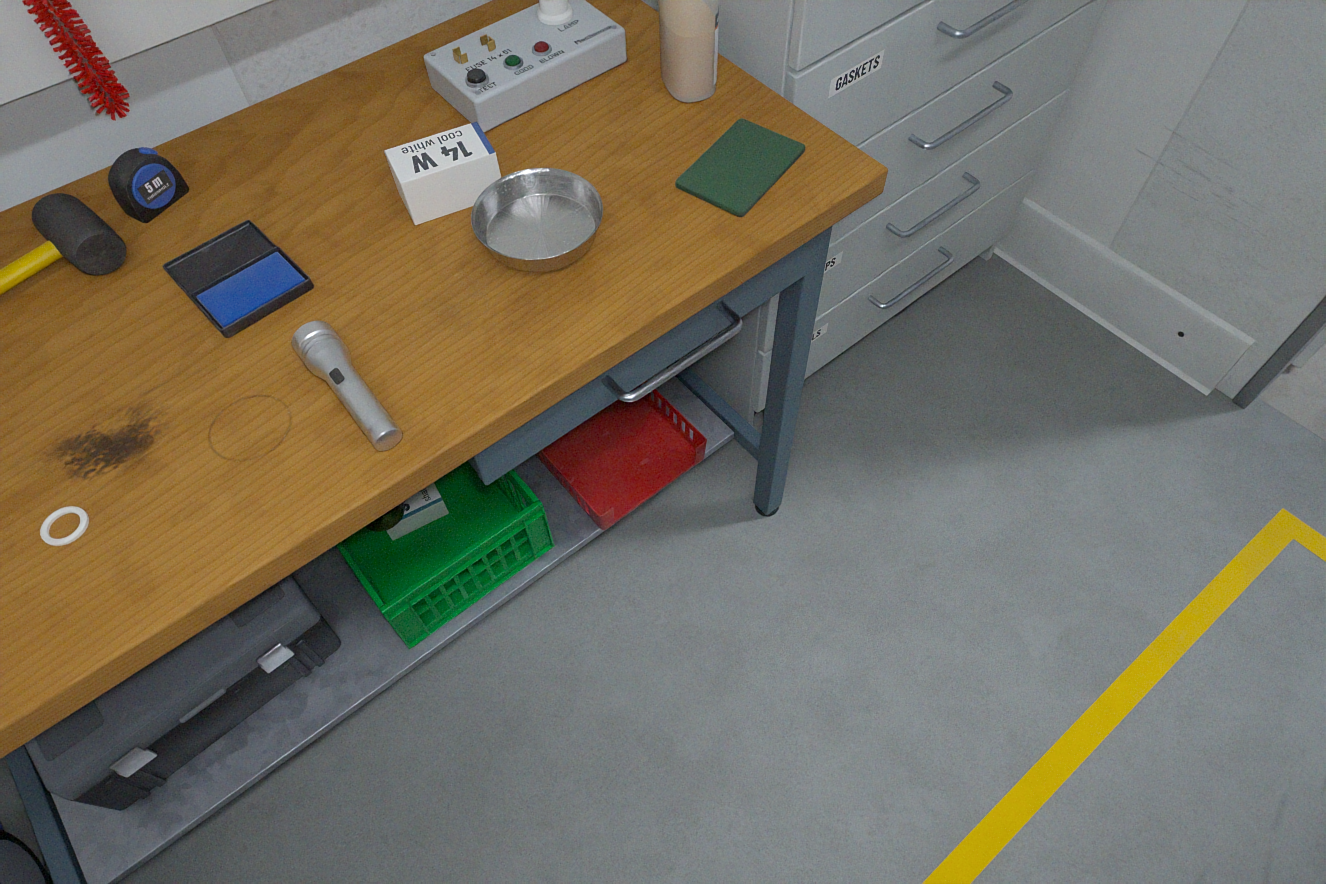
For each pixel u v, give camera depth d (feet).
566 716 5.299
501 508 5.302
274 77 4.047
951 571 5.774
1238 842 4.867
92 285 3.273
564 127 3.736
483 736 5.244
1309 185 5.278
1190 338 6.395
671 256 3.306
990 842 4.878
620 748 5.190
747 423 5.659
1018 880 4.776
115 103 3.362
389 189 3.540
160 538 2.687
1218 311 6.174
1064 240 6.781
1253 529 5.905
